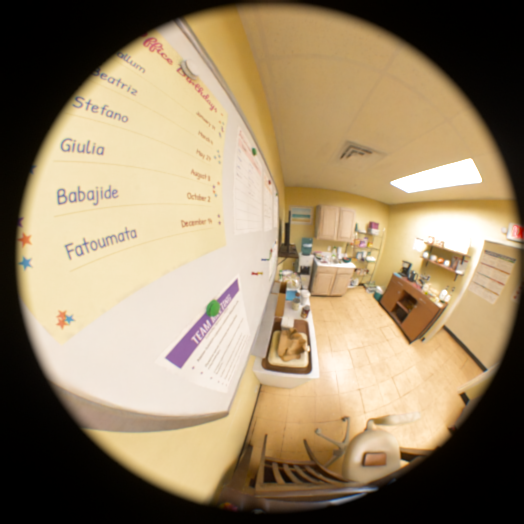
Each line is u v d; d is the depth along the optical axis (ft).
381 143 0.899
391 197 3.661
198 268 0.372
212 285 0.464
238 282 0.756
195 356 0.275
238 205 0.657
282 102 0.757
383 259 6.247
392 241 5.129
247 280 0.941
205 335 0.371
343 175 3.698
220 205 0.468
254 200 0.949
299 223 7.456
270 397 1.684
